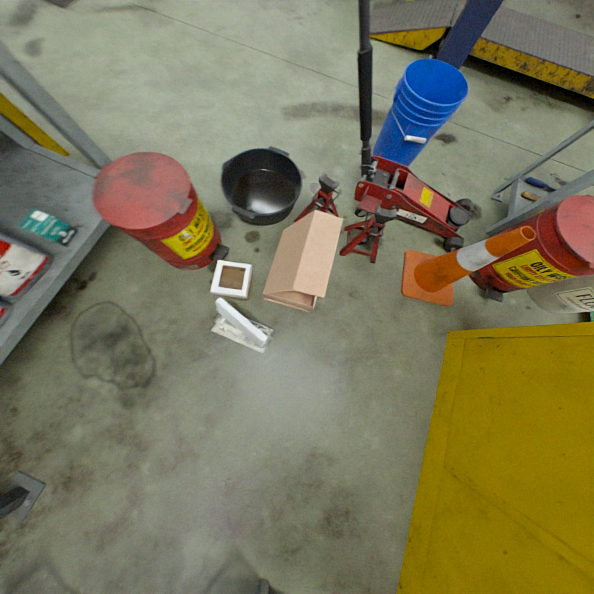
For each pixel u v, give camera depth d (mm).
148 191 630
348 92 1386
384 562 751
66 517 728
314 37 1515
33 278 755
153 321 920
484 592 524
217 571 716
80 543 712
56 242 779
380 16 1583
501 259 917
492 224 1177
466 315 1022
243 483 786
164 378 863
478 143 1338
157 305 939
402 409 890
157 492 762
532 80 1547
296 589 717
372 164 1001
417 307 1017
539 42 1378
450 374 885
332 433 849
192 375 873
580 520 433
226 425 833
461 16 1219
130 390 844
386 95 1402
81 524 726
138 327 909
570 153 1368
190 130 1216
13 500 691
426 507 753
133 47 1367
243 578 716
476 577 550
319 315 975
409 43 1500
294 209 1119
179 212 643
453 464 723
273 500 778
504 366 694
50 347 866
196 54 1388
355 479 813
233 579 713
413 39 1476
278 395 874
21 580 680
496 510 566
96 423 806
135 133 1184
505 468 584
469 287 1064
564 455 490
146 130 1195
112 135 1170
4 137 899
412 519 785
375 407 886
